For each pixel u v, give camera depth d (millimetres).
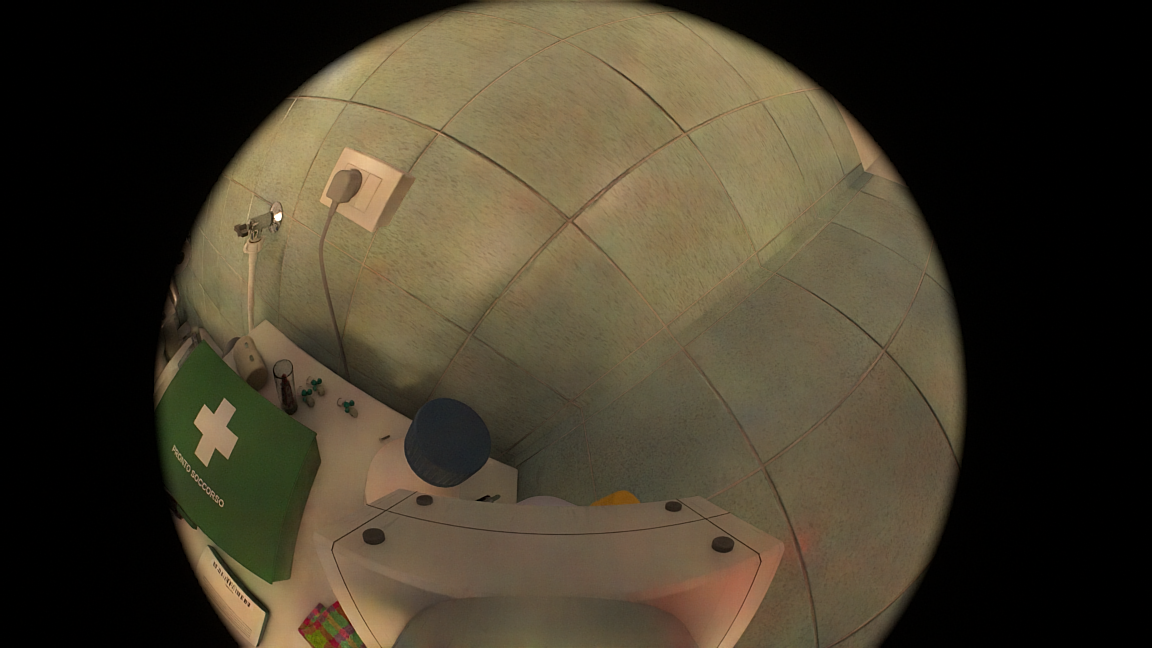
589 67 66
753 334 223
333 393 246
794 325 177
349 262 204
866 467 69
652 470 258
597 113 121
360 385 353
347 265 206
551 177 182
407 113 82
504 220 214
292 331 242
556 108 116
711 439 219
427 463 94
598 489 304
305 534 124
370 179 117
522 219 215
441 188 173
